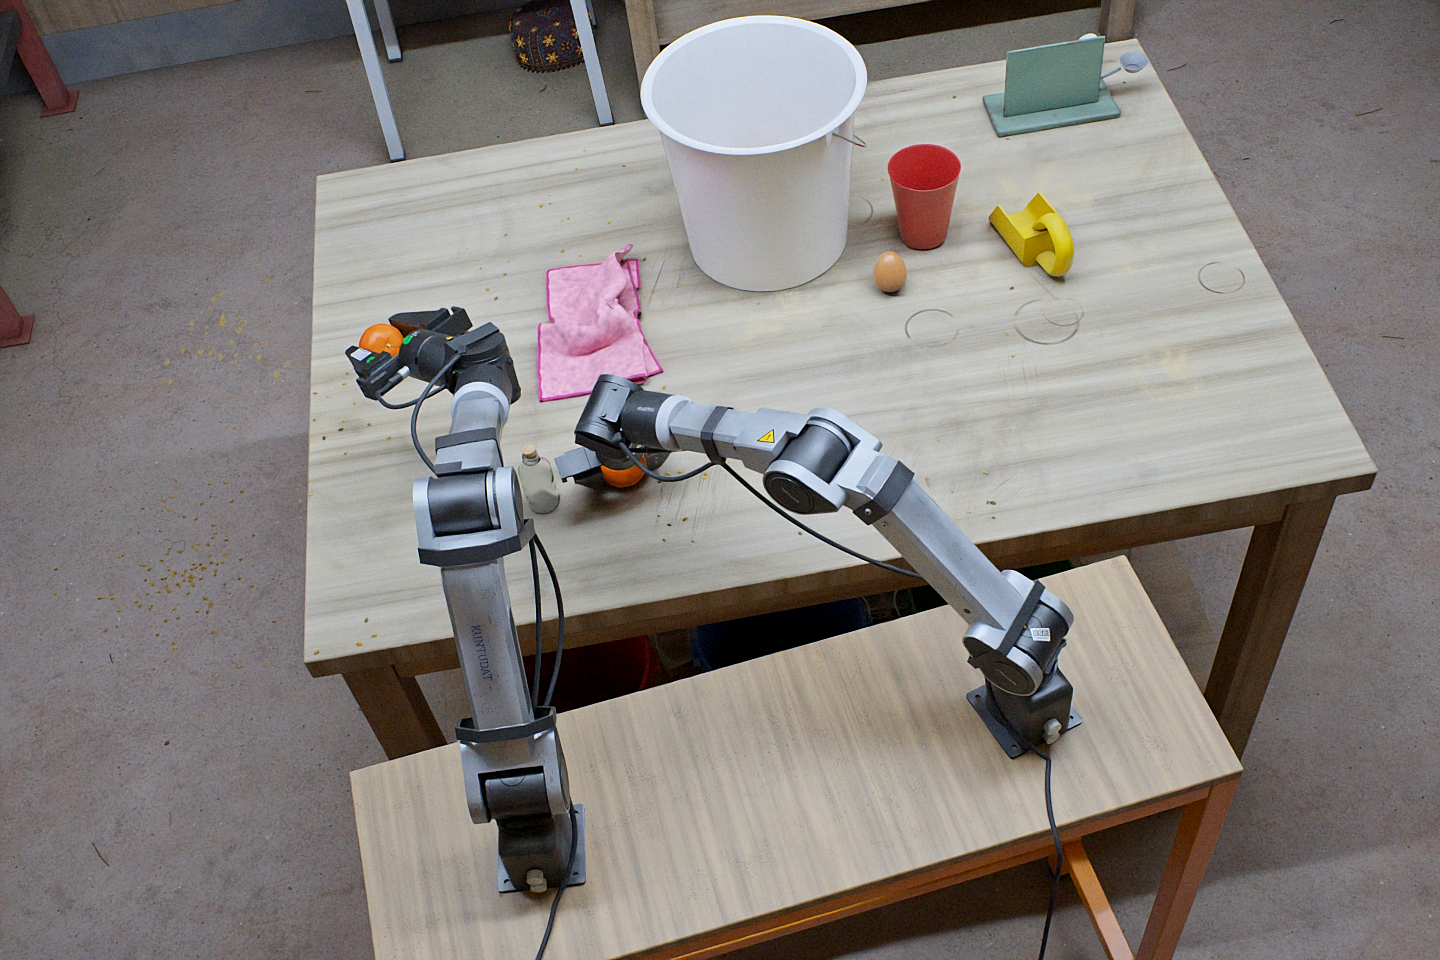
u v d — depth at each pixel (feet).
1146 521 5.775
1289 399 6.011
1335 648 8.429
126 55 12.781
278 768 8.537
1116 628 5.493
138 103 12.631
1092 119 7.145
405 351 5.523
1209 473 5.817
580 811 5.209
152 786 8.532
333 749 8.584
